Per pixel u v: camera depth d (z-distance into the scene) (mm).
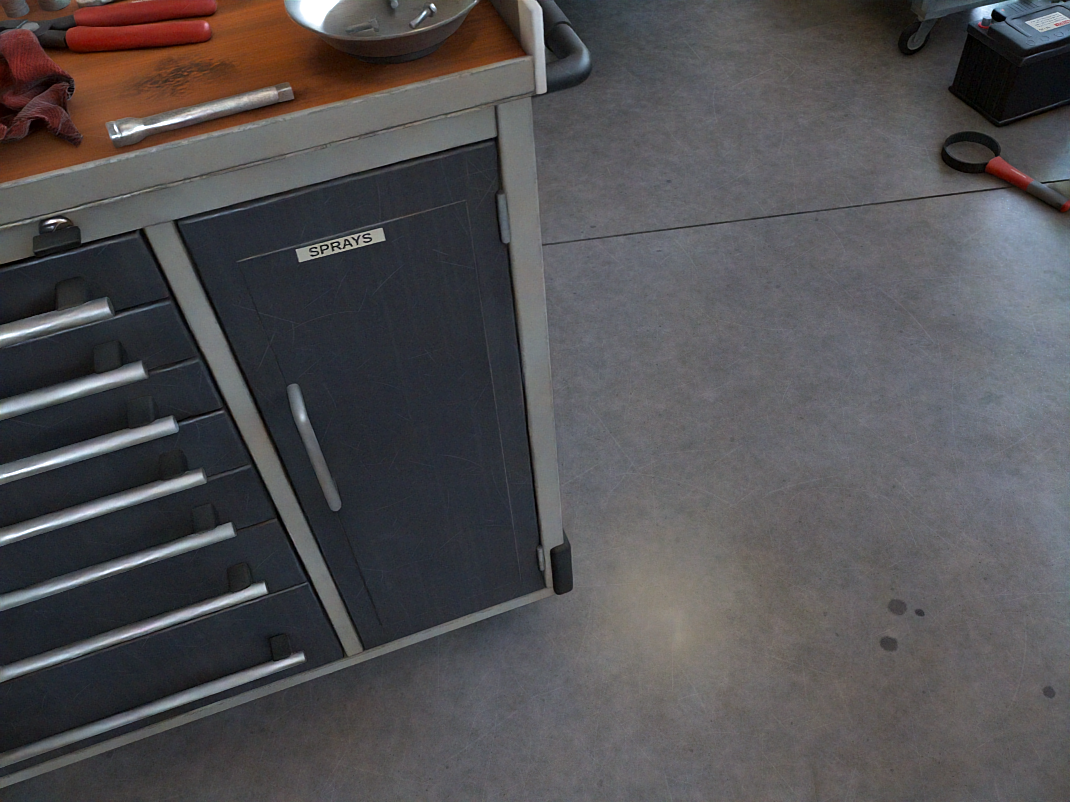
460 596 1199
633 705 1316
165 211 680
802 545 1464
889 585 1410
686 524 1501
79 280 688
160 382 790
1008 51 2022
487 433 983
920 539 1458
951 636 1352
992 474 1527
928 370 1677
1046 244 1870
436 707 1331
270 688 1205
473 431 973
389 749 1297
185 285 732
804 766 1248
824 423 1615
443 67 685
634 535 1494
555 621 1406
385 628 1195
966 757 1242
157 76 702
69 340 730
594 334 1786
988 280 1814
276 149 659
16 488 819
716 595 1417
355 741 1307
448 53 697
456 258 801
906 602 1391
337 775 1278
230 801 1265
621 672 1348
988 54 2078
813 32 2441
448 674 1362
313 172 698
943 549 1444
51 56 732
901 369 1683
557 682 1344
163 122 641
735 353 1732
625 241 1954
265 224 715
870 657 1339
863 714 1287
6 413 708
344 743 1306
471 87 676
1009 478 1520
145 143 645
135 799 1274
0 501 824
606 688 1334
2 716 1051
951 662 1327
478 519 1090
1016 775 1224
